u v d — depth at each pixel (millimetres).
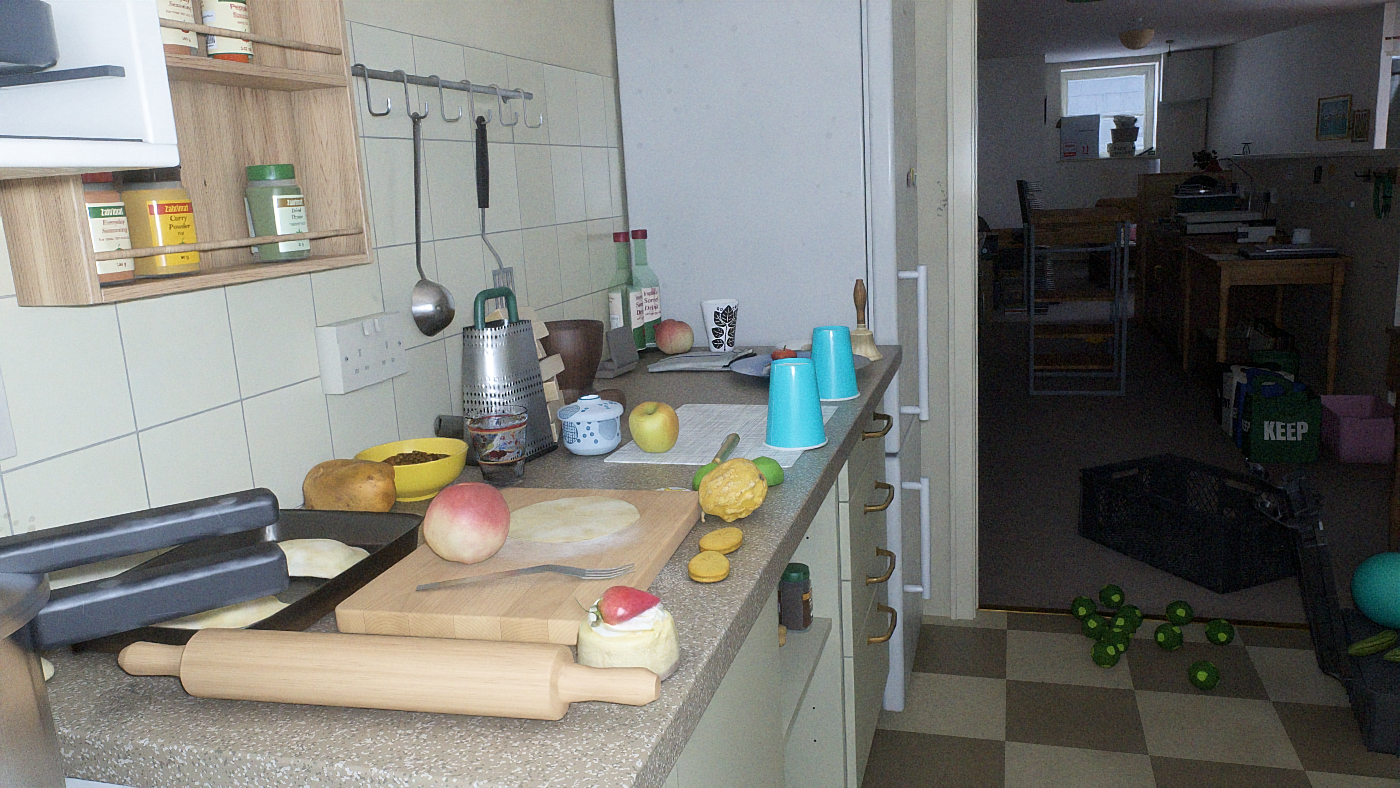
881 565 2217
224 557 698
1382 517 3600
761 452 1399
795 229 2239
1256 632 2794
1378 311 4554
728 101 2223
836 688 1827
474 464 1417
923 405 2273
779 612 1753
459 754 688
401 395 1491
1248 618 2881
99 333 997
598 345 1757
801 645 1701
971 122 2693
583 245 2120
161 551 1071
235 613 905
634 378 2002
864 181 2183
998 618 2973
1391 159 4406
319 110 1247
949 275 2782
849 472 1774
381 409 1444
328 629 903
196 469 1117
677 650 790
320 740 717
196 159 1109
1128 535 3354
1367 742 2212
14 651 602
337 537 1125
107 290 904
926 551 2341
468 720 732
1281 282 4991
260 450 1212
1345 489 3915
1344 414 4556
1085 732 2354
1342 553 3302
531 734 709
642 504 1133
